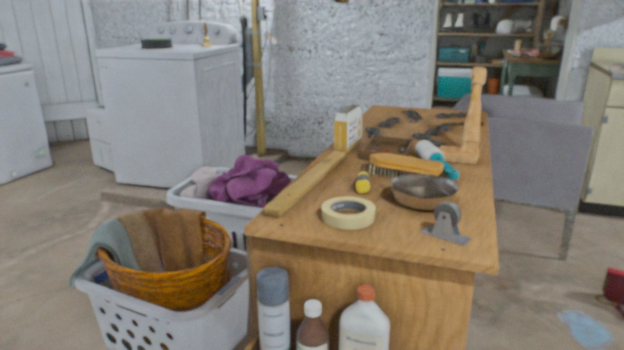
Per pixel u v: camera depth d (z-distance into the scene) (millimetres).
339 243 883
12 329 1938
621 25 3025
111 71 2978
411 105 3620
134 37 4221
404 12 3418
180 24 3387
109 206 3116
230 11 3838
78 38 4306
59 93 4378
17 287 2226
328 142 3938
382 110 1965
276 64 3859
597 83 2901
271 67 3888
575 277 2301
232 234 2298
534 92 4975
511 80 4451
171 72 2870
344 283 934
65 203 3163
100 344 1852
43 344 1853
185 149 3030
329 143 3937
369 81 3659
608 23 3044
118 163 3208
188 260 1914
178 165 3086
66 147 4400
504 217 2947
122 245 1747
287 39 3766
